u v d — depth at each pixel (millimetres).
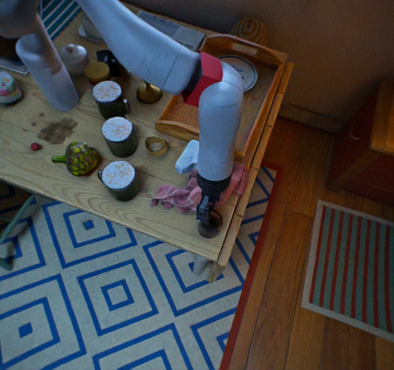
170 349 1319
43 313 1361
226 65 451
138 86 1003
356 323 1406
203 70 415
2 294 1392
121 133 795
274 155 1805
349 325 1405
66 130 908
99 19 376
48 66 792
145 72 405
